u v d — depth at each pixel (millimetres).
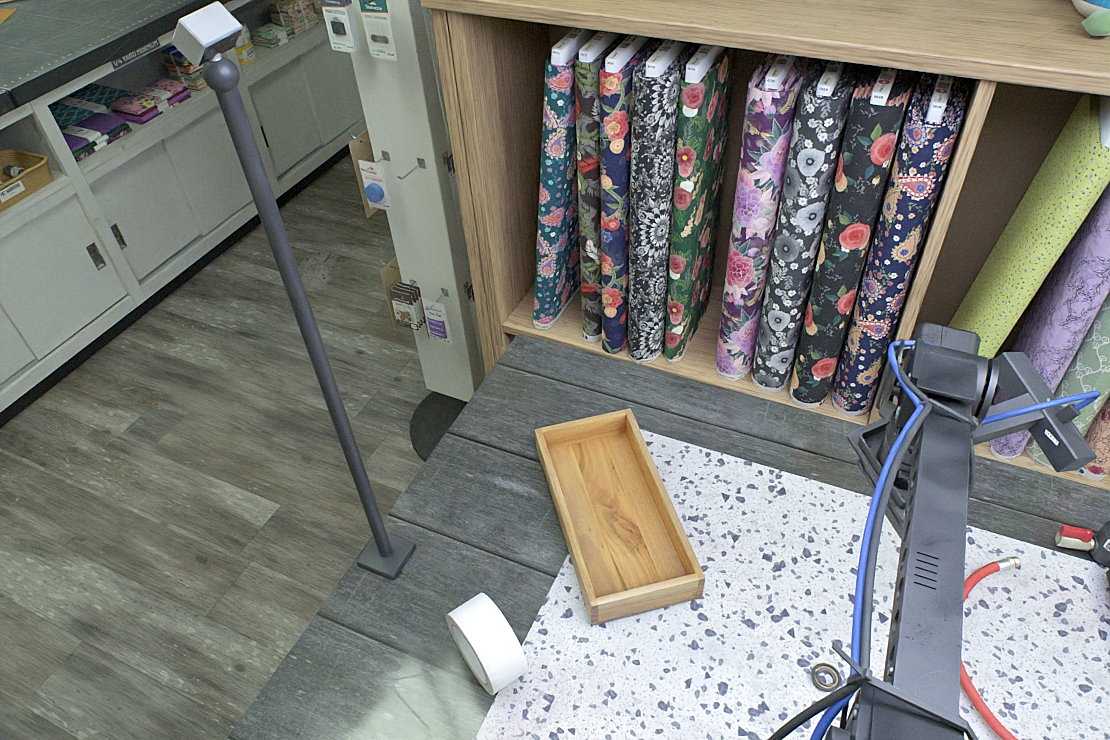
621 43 1224
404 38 1561
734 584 1055
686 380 1336
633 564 1072
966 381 624
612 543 1098
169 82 2862
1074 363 1206
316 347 833
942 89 1070
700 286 1521
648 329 1496
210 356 2784
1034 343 1226
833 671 957
